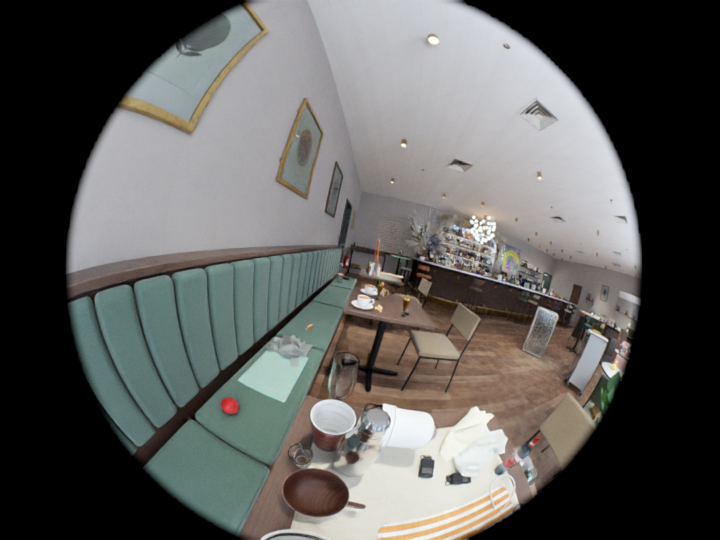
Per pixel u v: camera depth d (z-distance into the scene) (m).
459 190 3.822
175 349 0.348
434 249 5.471
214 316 0.572
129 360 0.142
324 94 1.238
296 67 0.655
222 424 0.375
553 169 1.151
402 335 2.480
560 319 3.891
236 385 0.607
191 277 0.435
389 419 0.185
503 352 2.067
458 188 3.726
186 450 0.163
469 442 0.252
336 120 1.834
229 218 0.777
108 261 0.144
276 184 1.135
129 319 0.175
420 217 6.272
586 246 2.062
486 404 1.064
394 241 6.514
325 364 1.579
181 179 0.404
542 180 1.593
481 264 6.060
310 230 2.104
